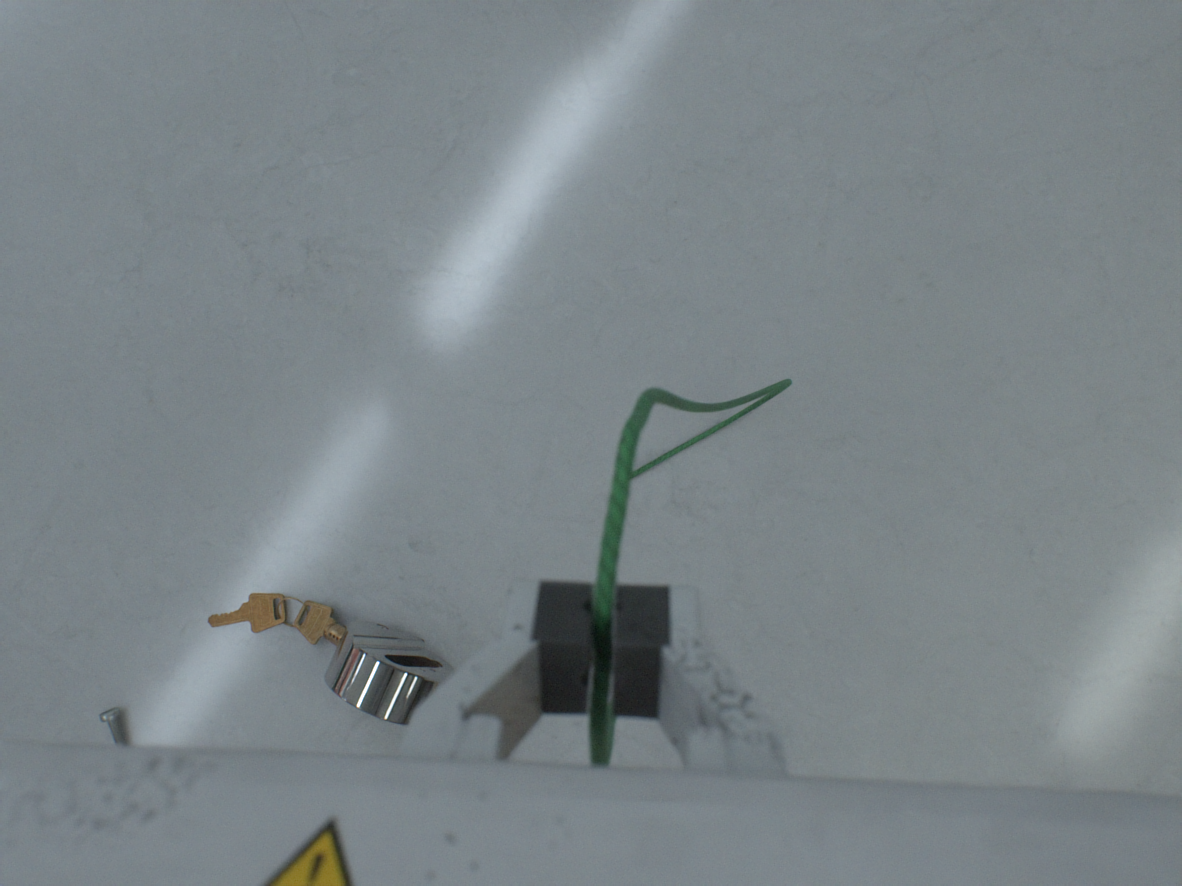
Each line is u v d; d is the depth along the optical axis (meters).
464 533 0.621
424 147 0.637
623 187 0.626
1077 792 0.125
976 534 0.598
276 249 0.640
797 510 0.607
